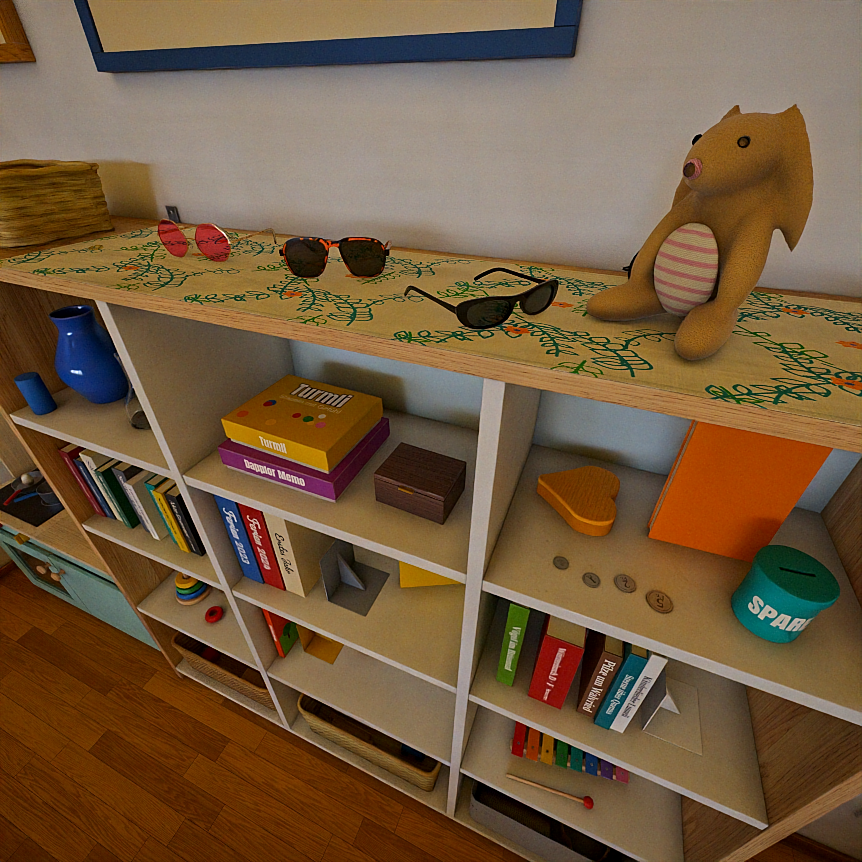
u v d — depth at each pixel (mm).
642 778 964
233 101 713
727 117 370
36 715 1445
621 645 646
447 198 665
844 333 444
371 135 659
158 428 692
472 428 866
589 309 457
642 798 935
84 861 1163
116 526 1080
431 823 1230
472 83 576
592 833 889
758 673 487
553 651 669
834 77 454
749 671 489
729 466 543
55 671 1559
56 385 968
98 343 874
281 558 869
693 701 763
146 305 538
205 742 1386
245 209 814
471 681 764
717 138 341
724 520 587
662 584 580
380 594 931
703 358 395
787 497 540
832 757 543
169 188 855
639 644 531
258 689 1284
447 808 1158
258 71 673
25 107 886
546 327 451
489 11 515
